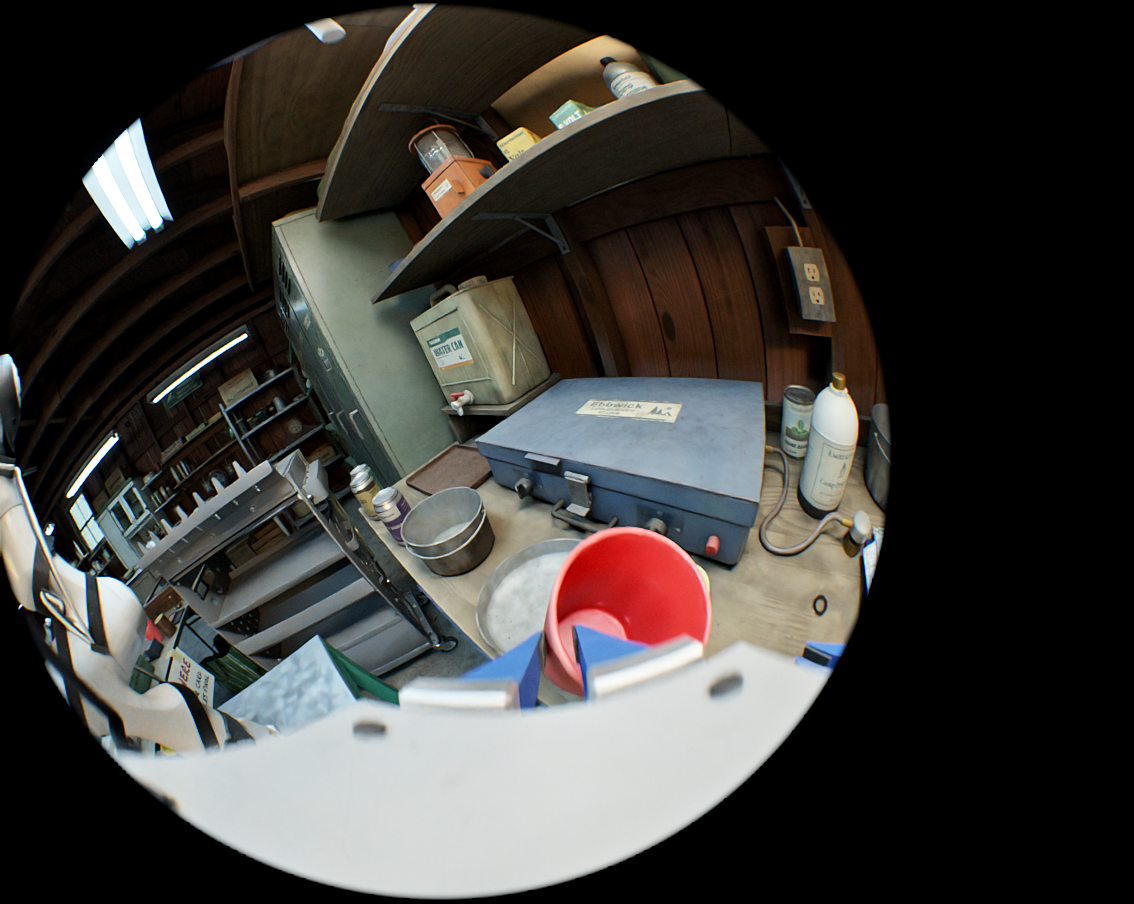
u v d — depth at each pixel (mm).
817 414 109
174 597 892
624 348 622
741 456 197
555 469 426
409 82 181
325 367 1021
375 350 886
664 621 125
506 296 632
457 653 1047
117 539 1703
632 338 590
